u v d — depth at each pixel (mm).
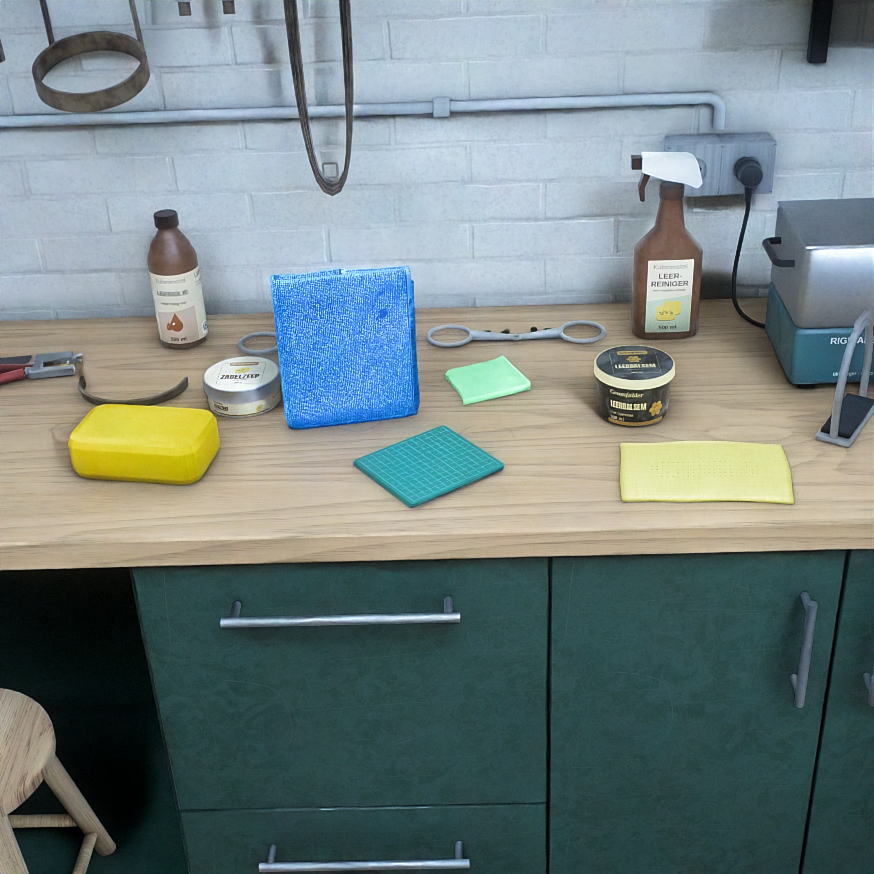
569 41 1806
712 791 1702
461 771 1689
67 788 1996
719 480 1534
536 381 1779
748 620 1556
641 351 1684
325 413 1674
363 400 1671
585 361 1826
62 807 2208
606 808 1721
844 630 1562
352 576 1529
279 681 1614
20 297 2016
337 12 1789
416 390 1687
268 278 1995
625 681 1607
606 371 1640
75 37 1781
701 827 1737
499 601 1546
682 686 1610
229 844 1764
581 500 1517
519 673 1603
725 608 1547
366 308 1614
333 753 1676
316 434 1676
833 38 1800
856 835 1741
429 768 1687
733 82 1832
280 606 1553
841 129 1865
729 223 1940
